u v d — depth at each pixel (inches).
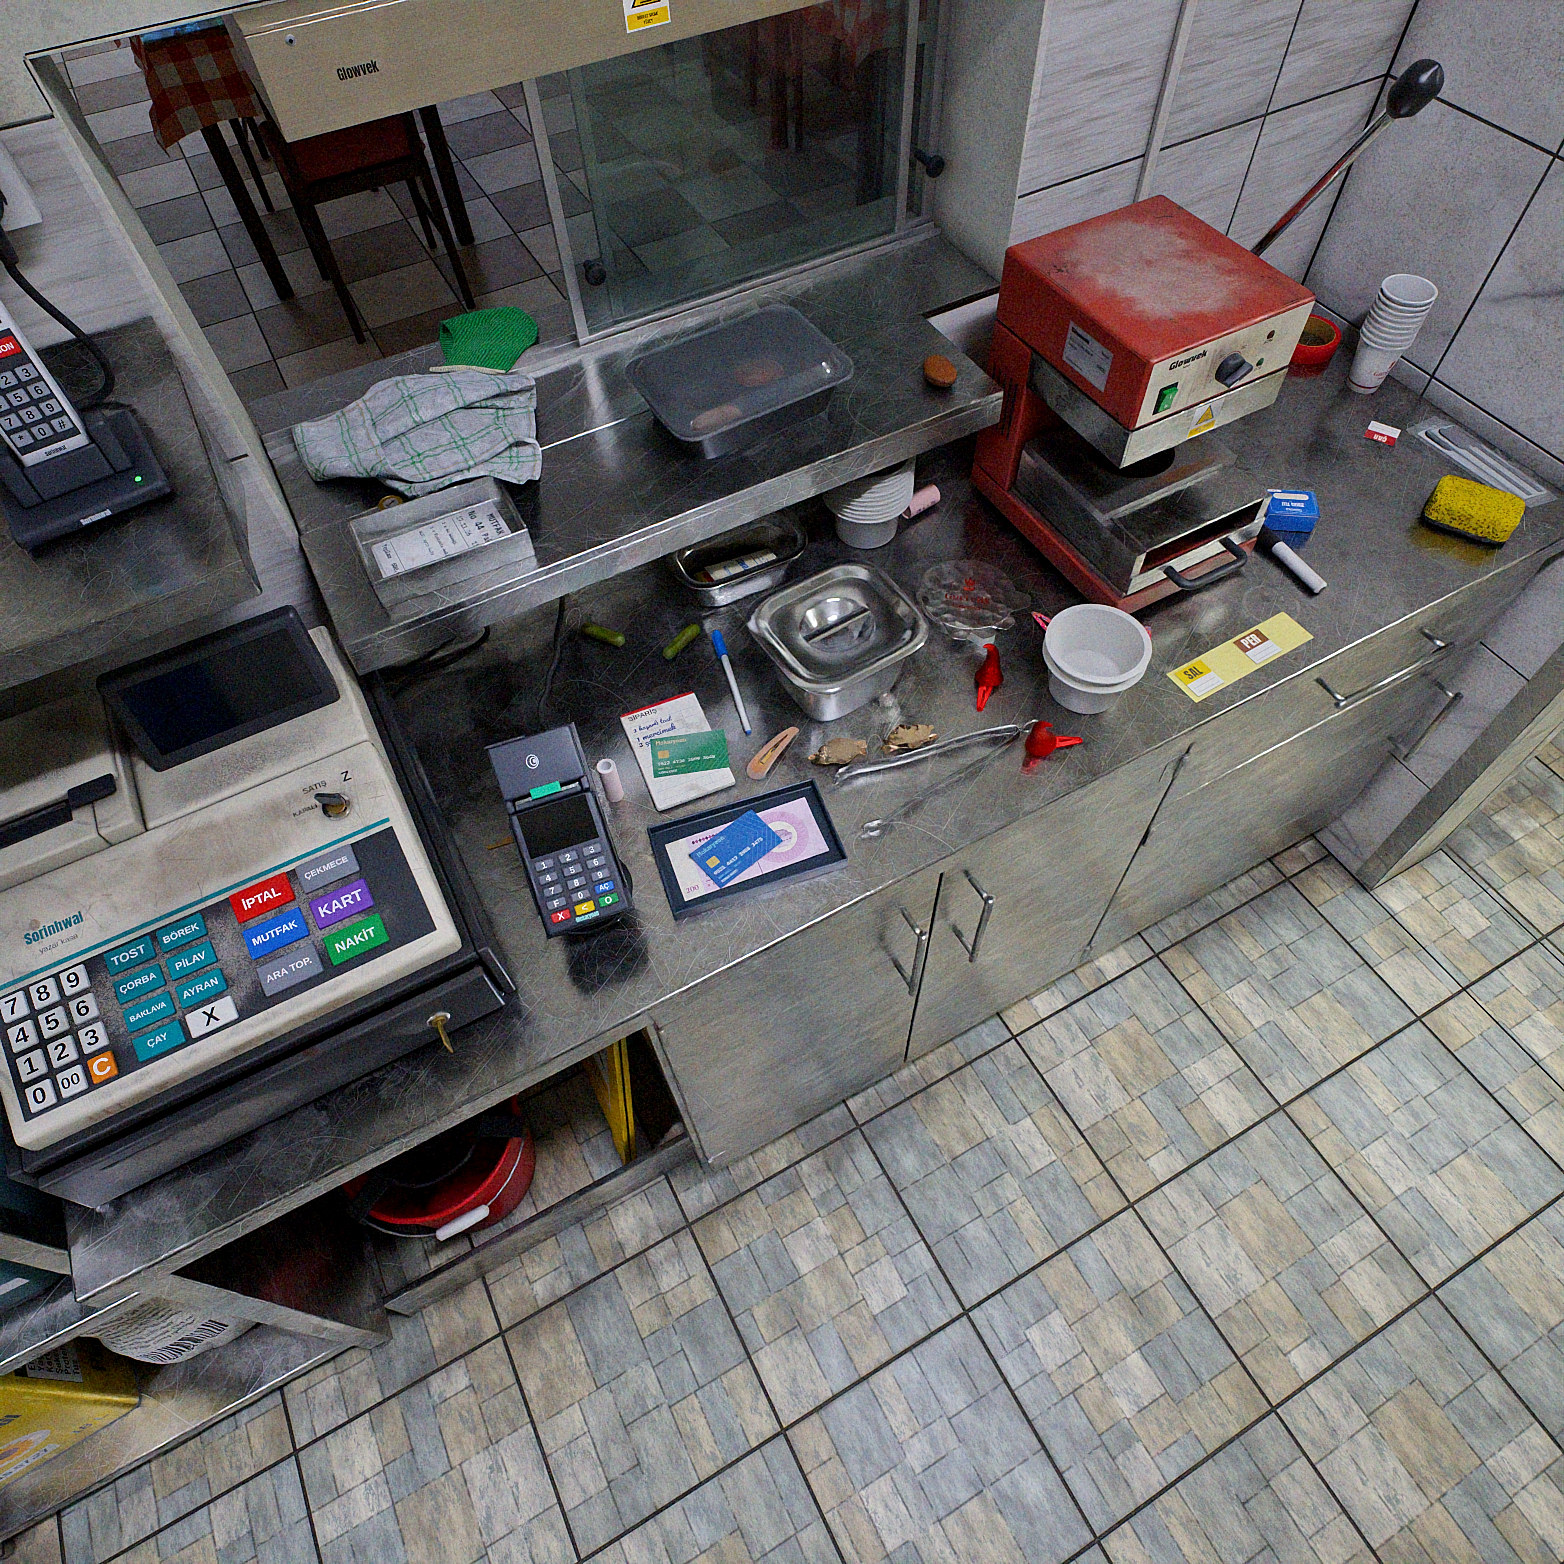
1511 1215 66.55
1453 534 51.80
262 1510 59.83
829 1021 53.43
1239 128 51.05
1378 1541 57.40
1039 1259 65.97
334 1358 64.09
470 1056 38.22
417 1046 37.64
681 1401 62.21
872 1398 61.99
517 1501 59.68
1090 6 42.24
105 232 31.62
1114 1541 57.77
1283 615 49.10
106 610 27.92
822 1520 58.74
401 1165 62.29
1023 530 51.78
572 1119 71.90
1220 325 40.21
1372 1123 70.05
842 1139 70.53
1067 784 44.13
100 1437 57.73
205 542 29.31
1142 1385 61.93
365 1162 36.80
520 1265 66.74
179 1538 59.20
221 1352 59.92
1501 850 81.45
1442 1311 63.63
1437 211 53.92
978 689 47.19
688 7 33.68
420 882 35.99
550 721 46.94
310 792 36.70
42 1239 35.72
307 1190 36.16
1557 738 87.27
